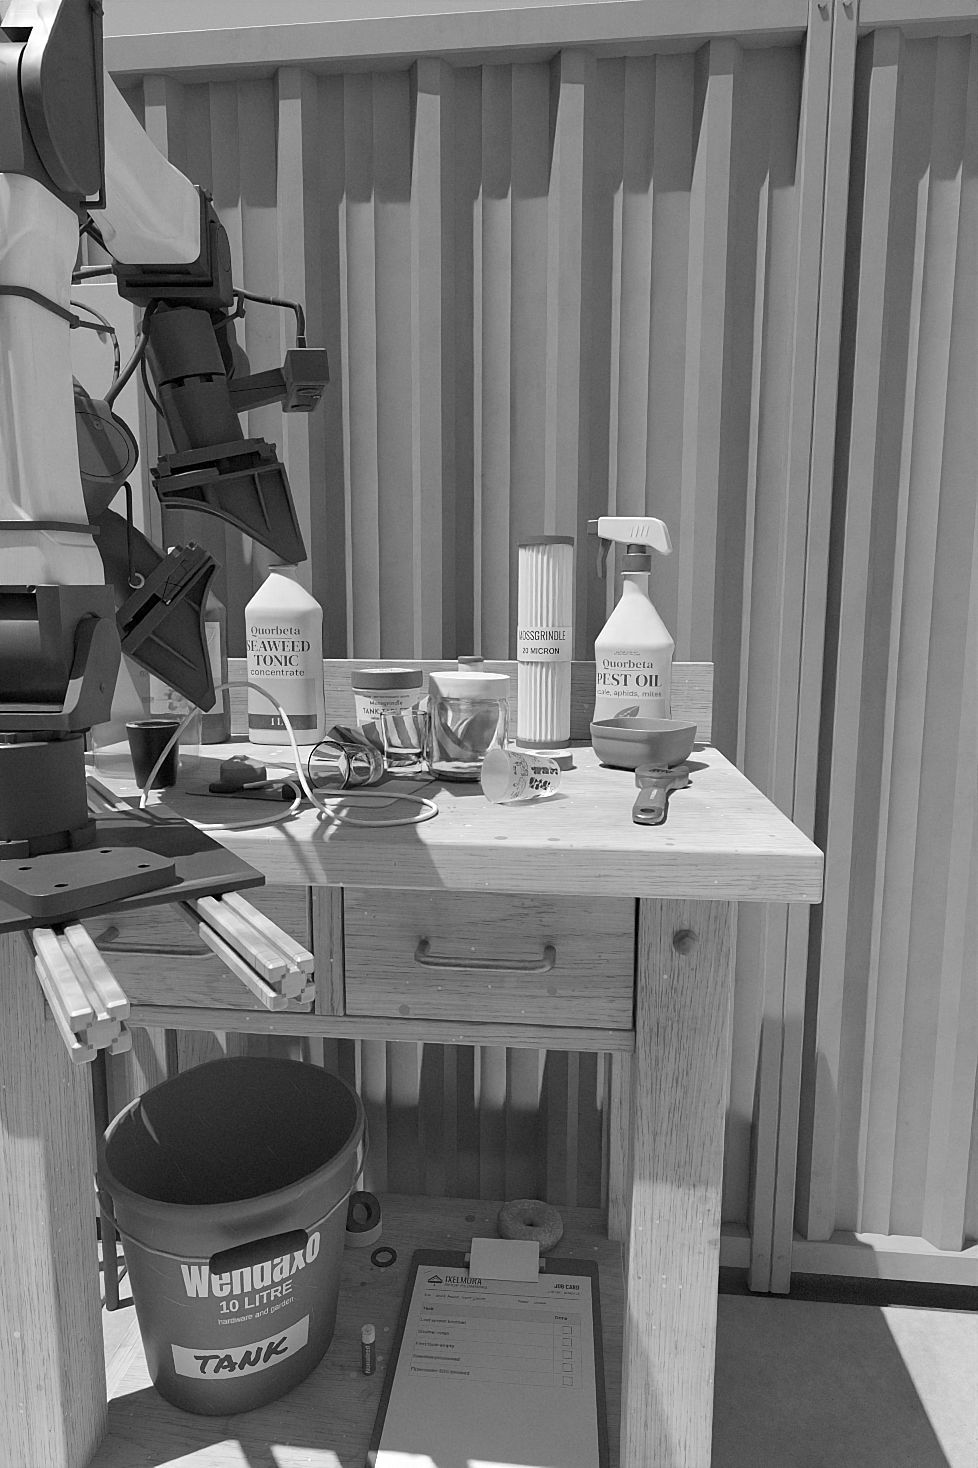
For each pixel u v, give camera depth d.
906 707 1.196
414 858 0.614
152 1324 0.851
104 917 0.709
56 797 0.445
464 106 1.156
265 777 0.777
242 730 1.140
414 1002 0.690
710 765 0.914
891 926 1.237
